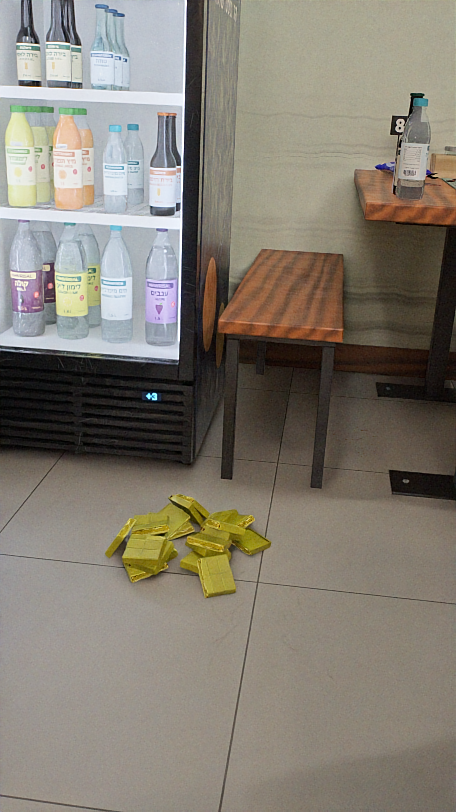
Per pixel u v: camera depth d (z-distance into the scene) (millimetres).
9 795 1100
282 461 2192
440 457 2267
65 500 1922
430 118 2644
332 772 1164
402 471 2147
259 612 1527
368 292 2879
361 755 1197
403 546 1787
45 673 1338
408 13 2541
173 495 1816
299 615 1524
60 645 1408
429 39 2560
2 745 1185
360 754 1199
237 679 1345
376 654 1424
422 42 2565
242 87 2684
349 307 2907
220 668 1369
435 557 1748
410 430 2452
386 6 2542
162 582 1609
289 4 2575
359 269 2853
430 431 2452
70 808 1084
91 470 2085
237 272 2914
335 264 2594
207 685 1328
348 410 2594
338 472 2141
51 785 1119
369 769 1172
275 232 2844
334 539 1803
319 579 1645
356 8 2555
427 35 2556
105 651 1398
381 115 2660
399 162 1736
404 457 2255
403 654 1427
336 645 1443
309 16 2581
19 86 1871
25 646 1402
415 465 2207
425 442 2367
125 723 1238
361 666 1391
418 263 2819
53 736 1206
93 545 1732
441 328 2661
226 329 1856
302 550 1751
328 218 2803
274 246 2863
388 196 1817
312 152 2730
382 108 2651
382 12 2549
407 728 1255
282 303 2032
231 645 1430
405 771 1172
